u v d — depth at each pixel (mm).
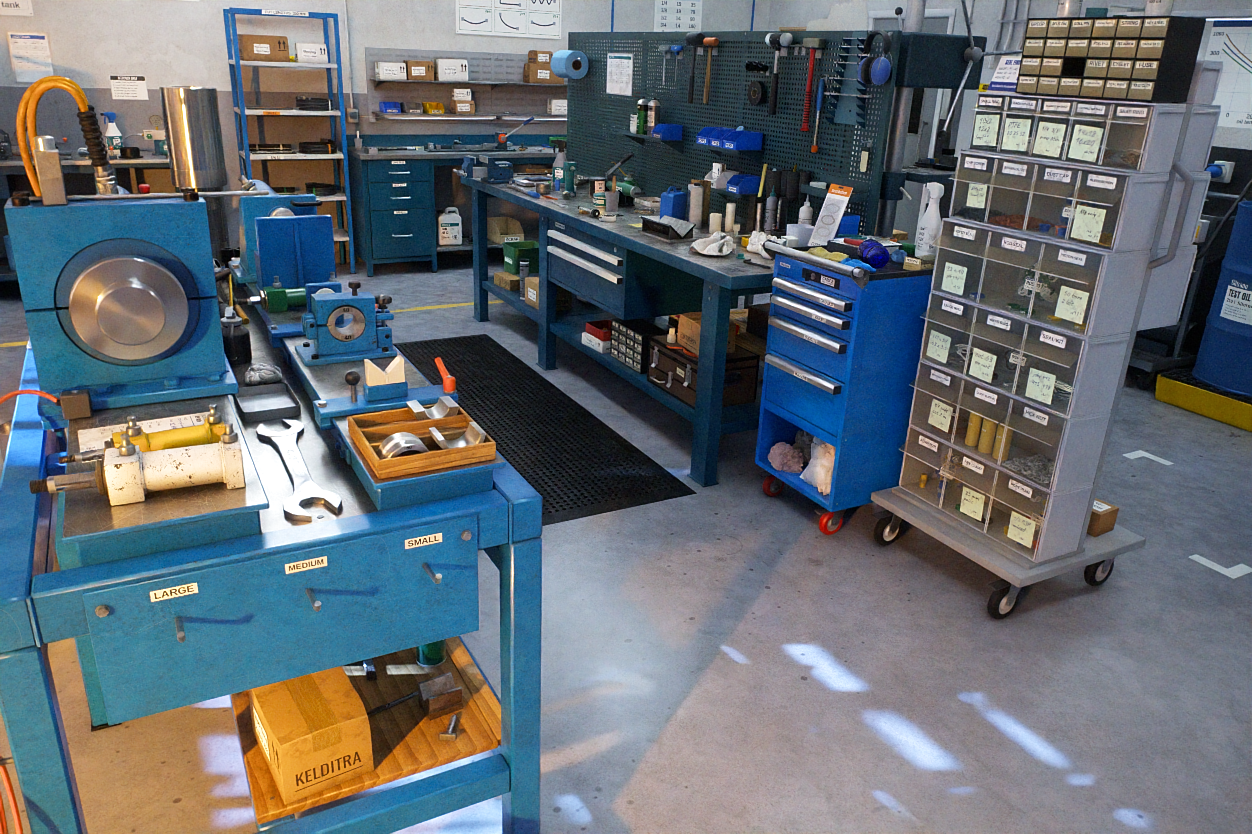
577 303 5417
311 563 1386
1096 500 3154
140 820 2048
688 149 4770
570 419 4396
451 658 2009
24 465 1582
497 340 5566
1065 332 2669
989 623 2916
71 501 1341
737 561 3215
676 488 3723
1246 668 2746
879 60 3418
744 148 4177
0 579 1251
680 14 8049
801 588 3066
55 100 6139
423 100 7251
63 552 2130
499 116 7582
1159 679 2679
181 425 1619
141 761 2215
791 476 3533
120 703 1319
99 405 1667
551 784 2198
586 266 4397
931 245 3324
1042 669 2701
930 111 6983
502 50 7428
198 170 3000
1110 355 2688
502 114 7401
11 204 1596
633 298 4174
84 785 2137
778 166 4147
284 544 1368
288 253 2407
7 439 2685
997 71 2893
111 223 1640
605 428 4304
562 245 4663
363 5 6833
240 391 1928
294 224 2390
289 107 6561
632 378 4234
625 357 4361
